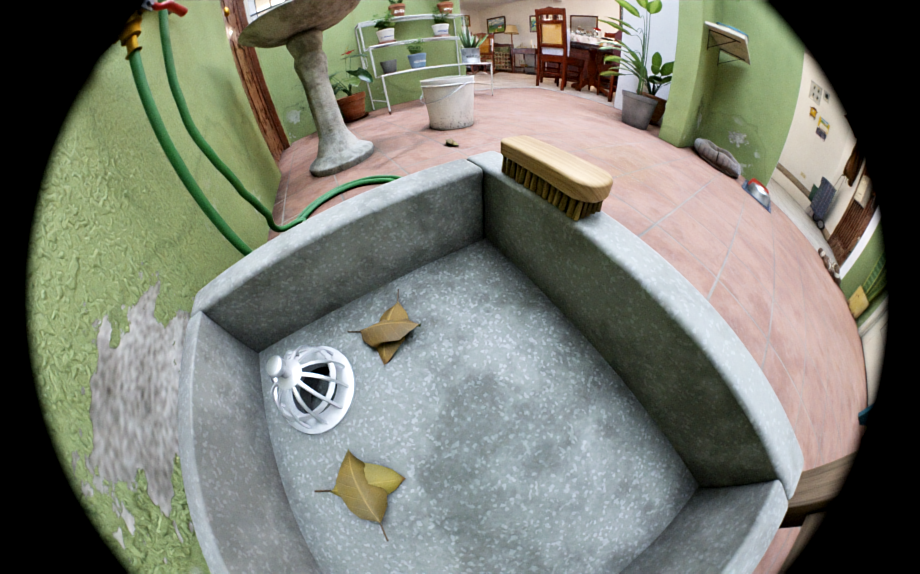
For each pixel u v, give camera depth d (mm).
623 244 172
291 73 1021
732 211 488
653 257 161
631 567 86
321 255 238
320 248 232
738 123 588
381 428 211
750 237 404
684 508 108
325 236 226
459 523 152
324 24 362
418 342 265
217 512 72
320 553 124
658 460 153
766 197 517
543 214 222
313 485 172
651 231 425
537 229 242
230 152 392
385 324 257
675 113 745
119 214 72
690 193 539
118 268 75
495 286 302
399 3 882
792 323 212
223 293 191
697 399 124
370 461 191
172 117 140
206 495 74
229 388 178
